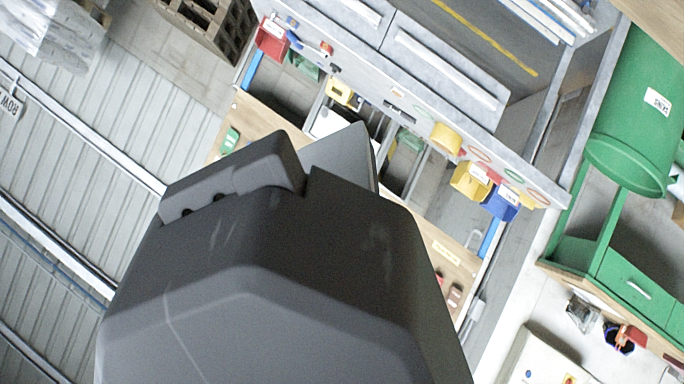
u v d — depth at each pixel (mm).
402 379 69
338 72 2069
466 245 3513
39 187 6643
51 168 6646
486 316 3098
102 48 6665
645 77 1912
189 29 5631
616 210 2292
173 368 72
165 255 77
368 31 1744
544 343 2739
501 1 2213
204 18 5533
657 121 1877
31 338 6645
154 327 69
